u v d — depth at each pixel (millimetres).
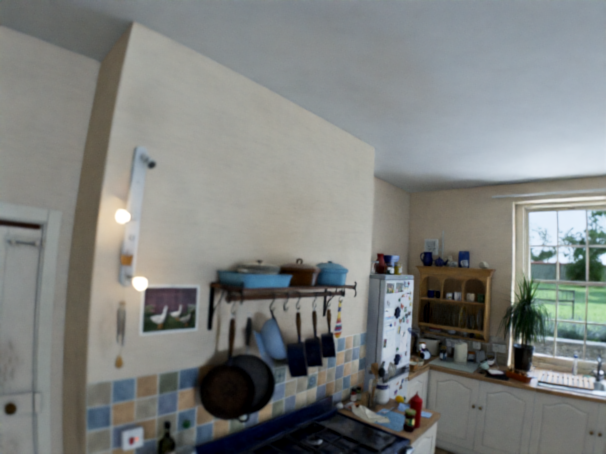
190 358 1533
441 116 2131
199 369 1558
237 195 1768
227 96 1729
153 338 1405
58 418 1467
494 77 1613
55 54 1504
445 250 4048
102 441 1201
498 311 3543
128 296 1334
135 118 1369
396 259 3163
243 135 1805
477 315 3496
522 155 2686
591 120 1910
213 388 1512
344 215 2483
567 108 1813
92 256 1256
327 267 2024
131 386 1312
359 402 2408
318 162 2274
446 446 3216
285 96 2025
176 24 1379
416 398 2038
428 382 3412
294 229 2085
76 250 1469
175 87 1508
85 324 1244
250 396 1506
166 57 1472
